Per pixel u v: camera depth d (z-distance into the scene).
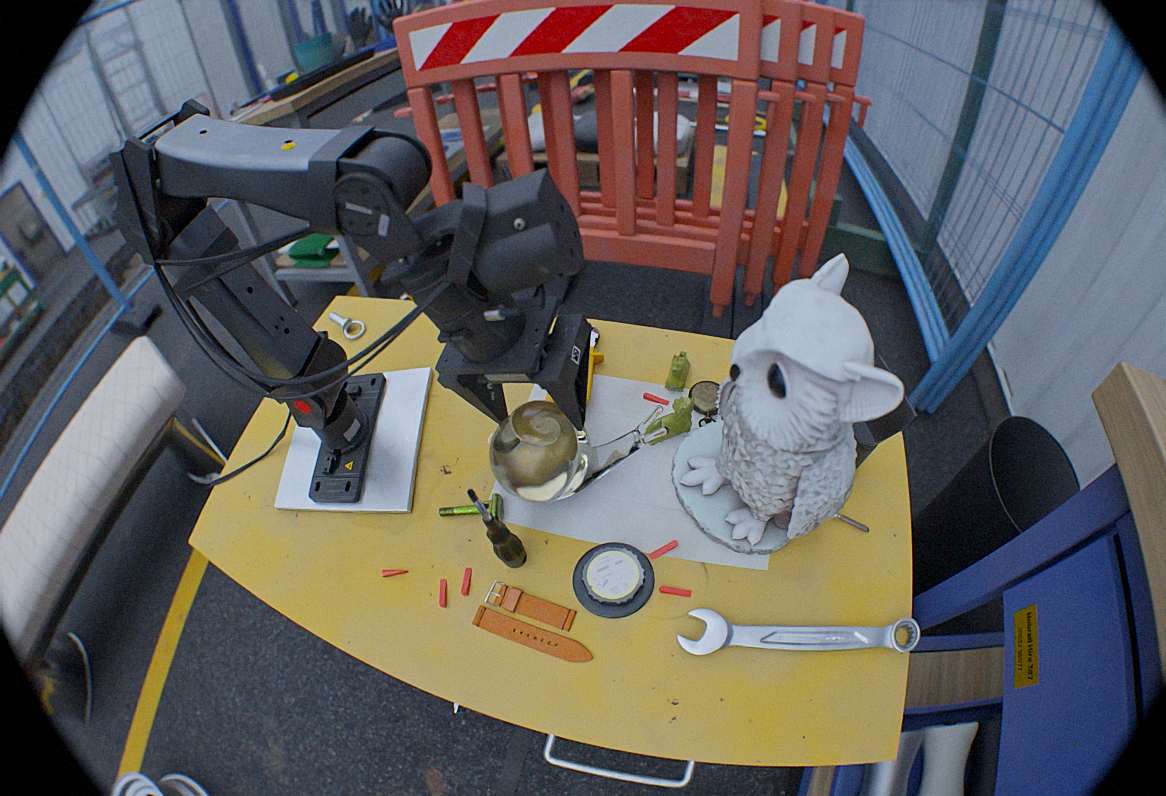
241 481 0.500
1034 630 0.201
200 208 0.275
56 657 0.511
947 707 0.466
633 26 0.736
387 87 1.293
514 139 1.037
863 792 0.408
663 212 1.204
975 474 0.599
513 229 0.268
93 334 1.926
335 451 0.499
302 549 0.442
